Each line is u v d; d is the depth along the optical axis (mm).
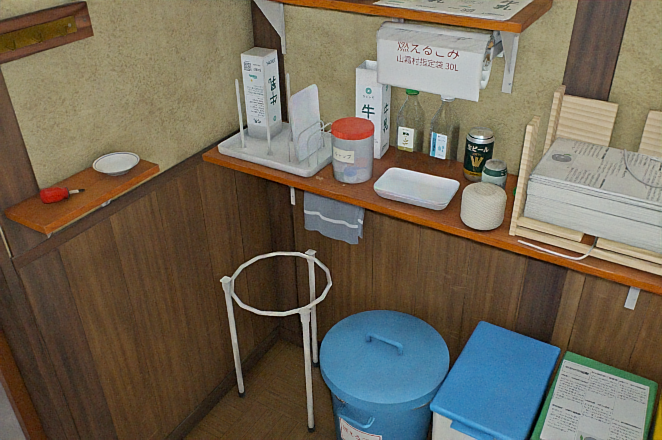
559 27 1360
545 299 1712
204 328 2009
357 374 1706
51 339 1469
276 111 1774
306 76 1792
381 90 1569
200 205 1822
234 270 2068
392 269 1973
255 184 2038
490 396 1549
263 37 1801
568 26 1349
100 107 1416
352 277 2089
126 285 1646
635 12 1268
